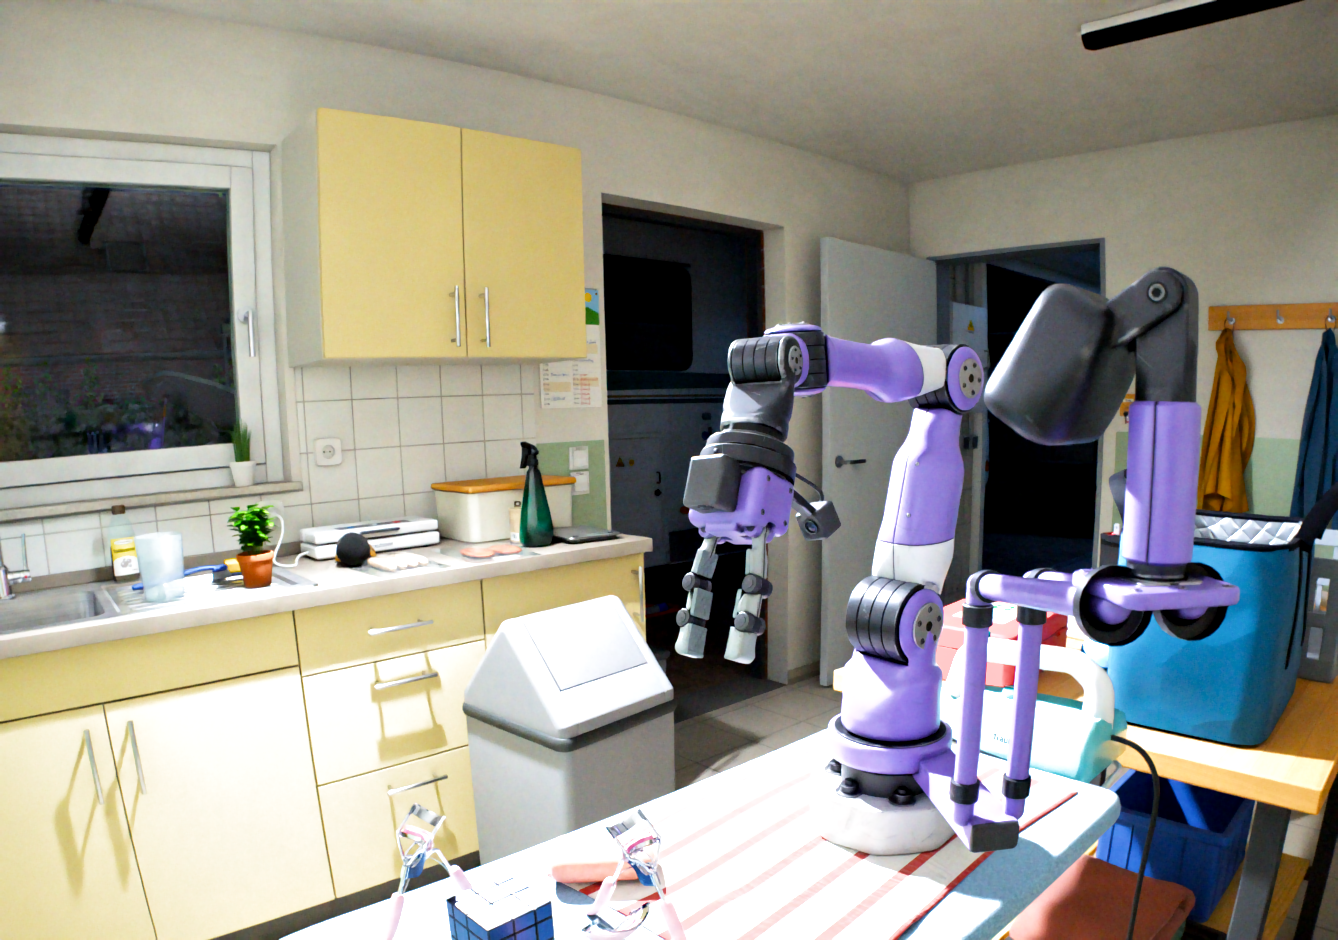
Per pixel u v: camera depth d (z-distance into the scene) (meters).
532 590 2.316
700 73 2.717
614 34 2.382
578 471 3.060
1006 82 2.696
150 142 2.047
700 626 0.604
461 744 2.227
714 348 5.507
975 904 0.666
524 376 2.854
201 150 2.139
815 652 4.096
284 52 2.175
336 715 1.988
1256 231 2.962
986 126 3.189
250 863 1.876
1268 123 2.826
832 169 3.764
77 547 2.017
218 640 1.782
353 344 2.146
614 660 1.914
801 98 2.959
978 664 0.607
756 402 0.604
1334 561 1.141
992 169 3.801
